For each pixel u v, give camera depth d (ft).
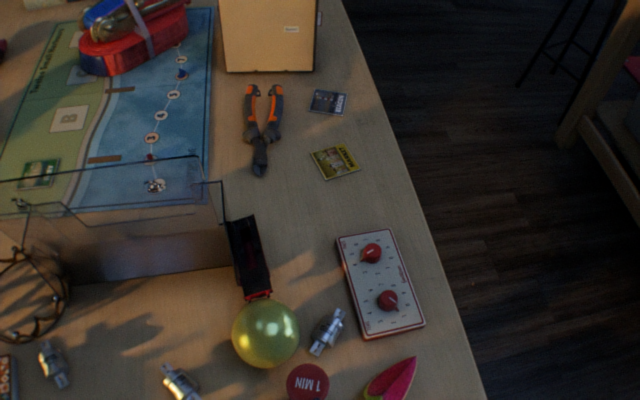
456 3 8.340
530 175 5.758
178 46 2.898
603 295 4.746
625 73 7.506
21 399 1.536
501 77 6.994
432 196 5.431
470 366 1.771
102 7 2.545
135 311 1.812
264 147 2.366
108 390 1.607
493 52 7.410
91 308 1.800
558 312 4.598
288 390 1.354
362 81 2.794
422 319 1.829
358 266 1.959
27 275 1.857
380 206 2.225
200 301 1.865
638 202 4.749
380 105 2.670
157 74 2.712
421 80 6.763
